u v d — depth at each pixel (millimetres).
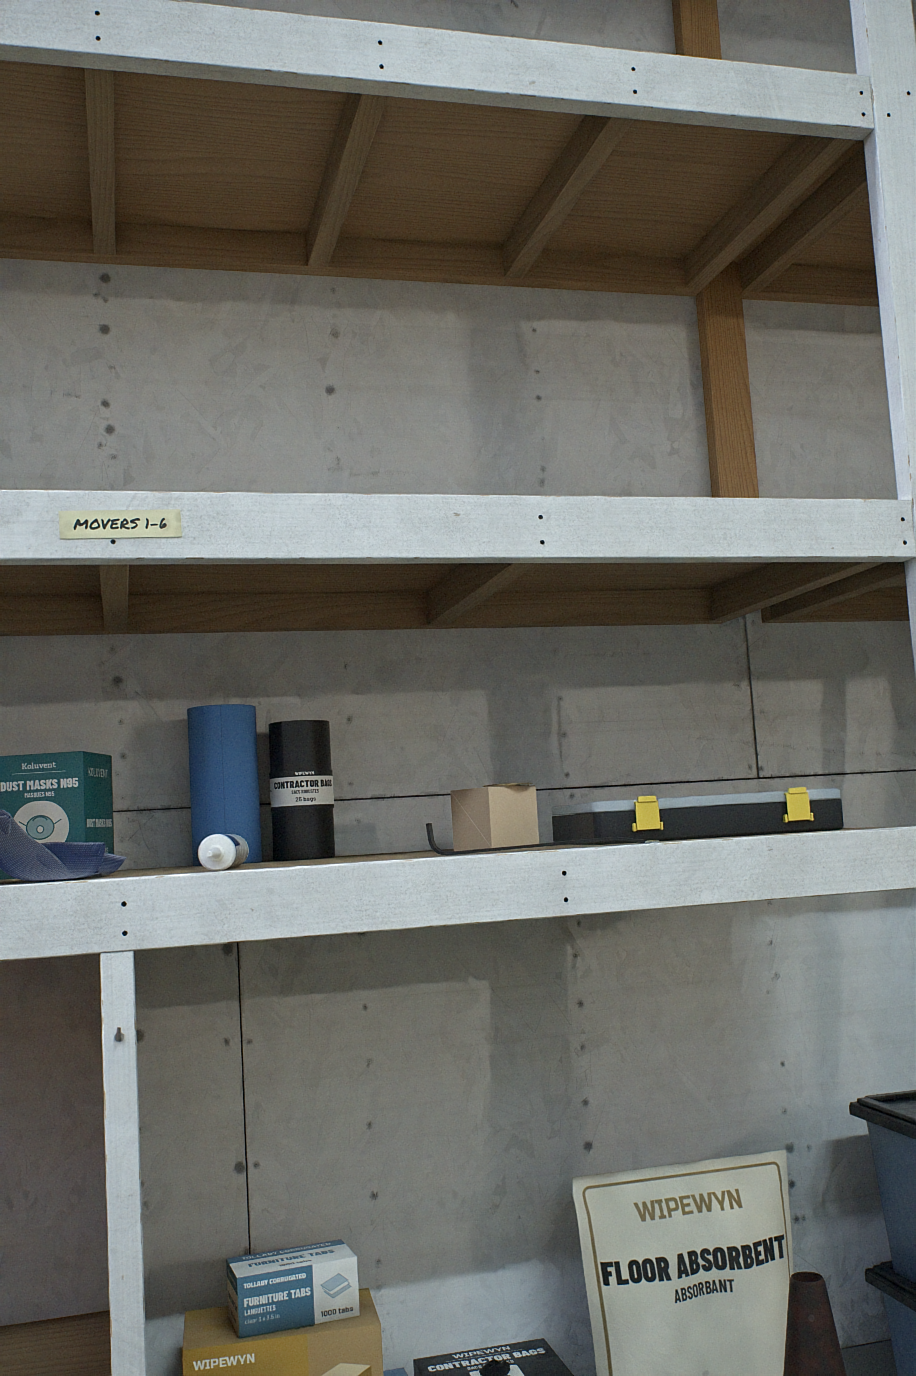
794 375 2673
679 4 2666
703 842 1786
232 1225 2191
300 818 2156
